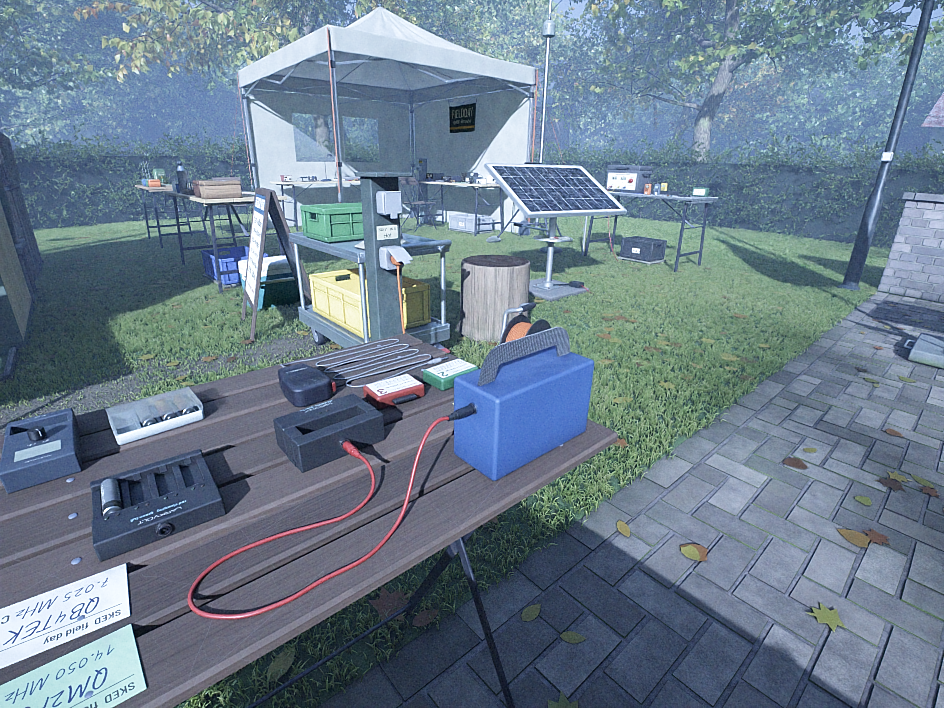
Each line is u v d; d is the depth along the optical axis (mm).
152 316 3143
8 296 2464
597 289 3938
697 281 4352
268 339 2791
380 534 385
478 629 1055
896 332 3130
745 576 1197
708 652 1001
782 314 3446
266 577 340
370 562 357
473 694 916
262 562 354
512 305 2713
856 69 36585
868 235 4033
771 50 11082
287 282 3381
